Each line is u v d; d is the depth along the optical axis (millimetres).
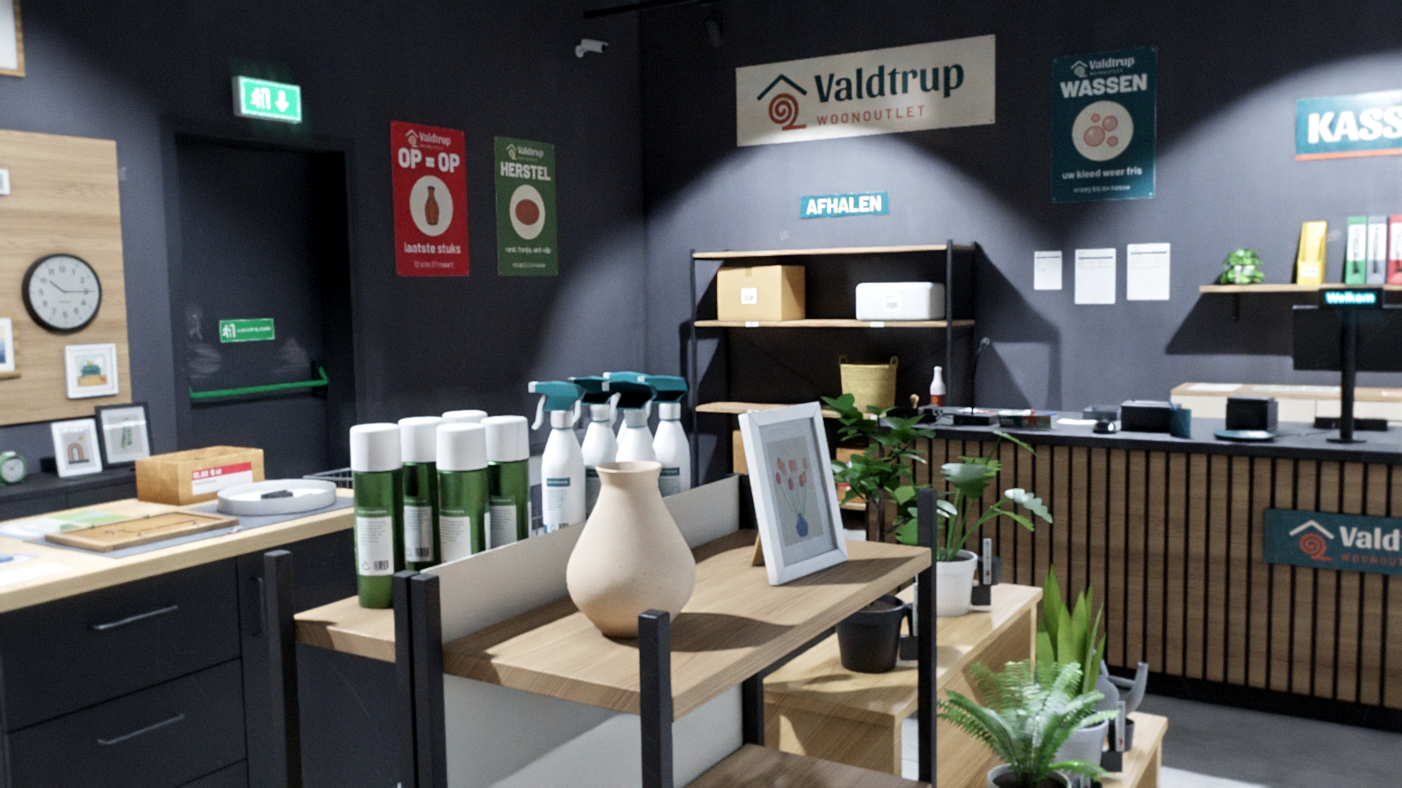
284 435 5722
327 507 3082
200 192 5284
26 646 2343
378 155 5920
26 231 4405
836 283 7269
